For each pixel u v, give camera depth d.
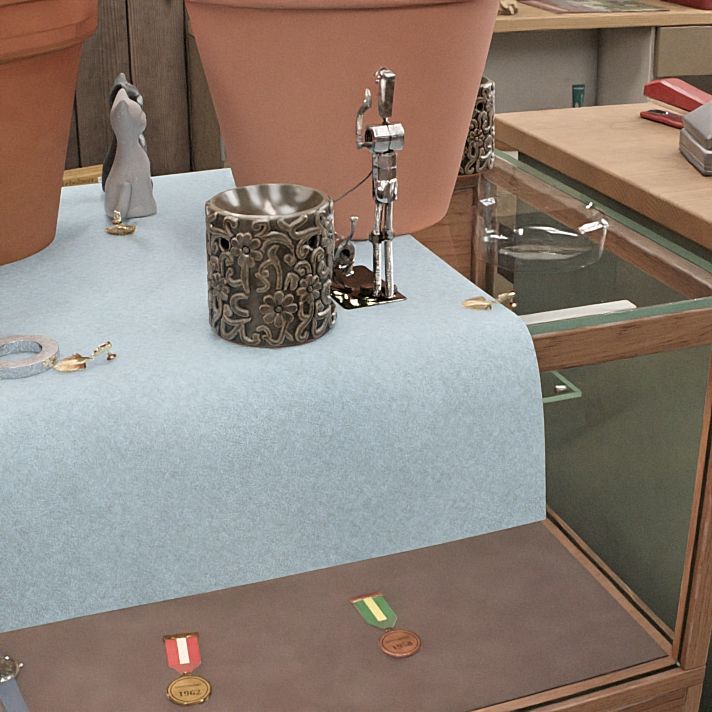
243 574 0.810
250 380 0.803
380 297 0.918
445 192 1.065
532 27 2.577
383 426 0.825
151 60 2.585
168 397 0.785
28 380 0.788
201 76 2.522
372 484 0.828
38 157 0.972
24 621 0.767
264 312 0.820
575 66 2.931
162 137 2.658
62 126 0.992
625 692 1.061
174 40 2.585
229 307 0.830
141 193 1.105
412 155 1.006
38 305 0.914
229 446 0.791
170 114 2.645
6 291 0.943
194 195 1.176
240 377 0.803
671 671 1.080
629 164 1.287
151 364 0.806
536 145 1.405
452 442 0.844
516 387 0.856
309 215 0.809
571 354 0.899
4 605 0.760
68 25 0.926
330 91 0.956
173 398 0.785
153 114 2.631
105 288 0.945
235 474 0.794
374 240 0.901
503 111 2.910
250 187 0.867
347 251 0.935
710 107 1.294
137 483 0.774
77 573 0.772
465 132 1.056
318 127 0.976
